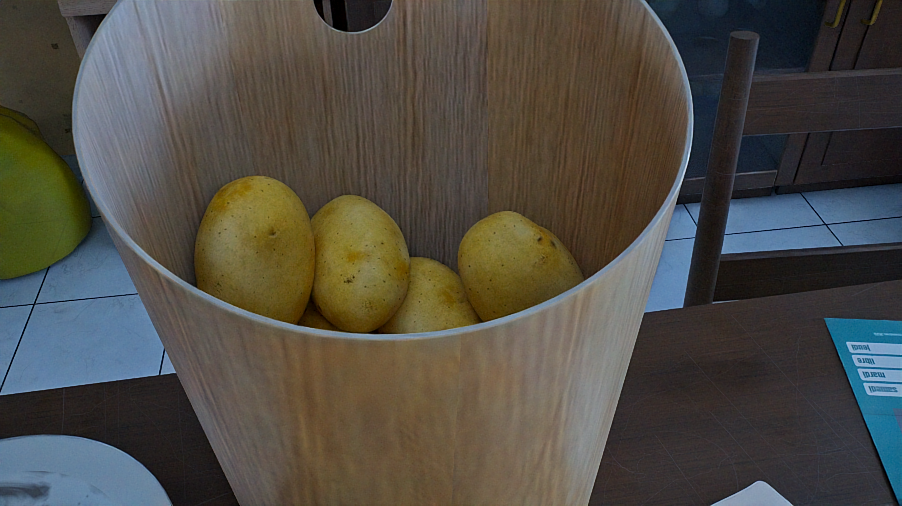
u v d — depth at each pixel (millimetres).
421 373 274
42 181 1779
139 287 306
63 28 1948
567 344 294
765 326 685
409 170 514
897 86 752
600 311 295
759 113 756
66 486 540
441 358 270
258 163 465
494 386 289
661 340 675
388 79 476
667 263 1882
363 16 1551
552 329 281
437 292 476
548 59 438
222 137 438
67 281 1872
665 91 363
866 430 600
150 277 282
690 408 619
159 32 382
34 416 625
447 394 285
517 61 451
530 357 286
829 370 646
